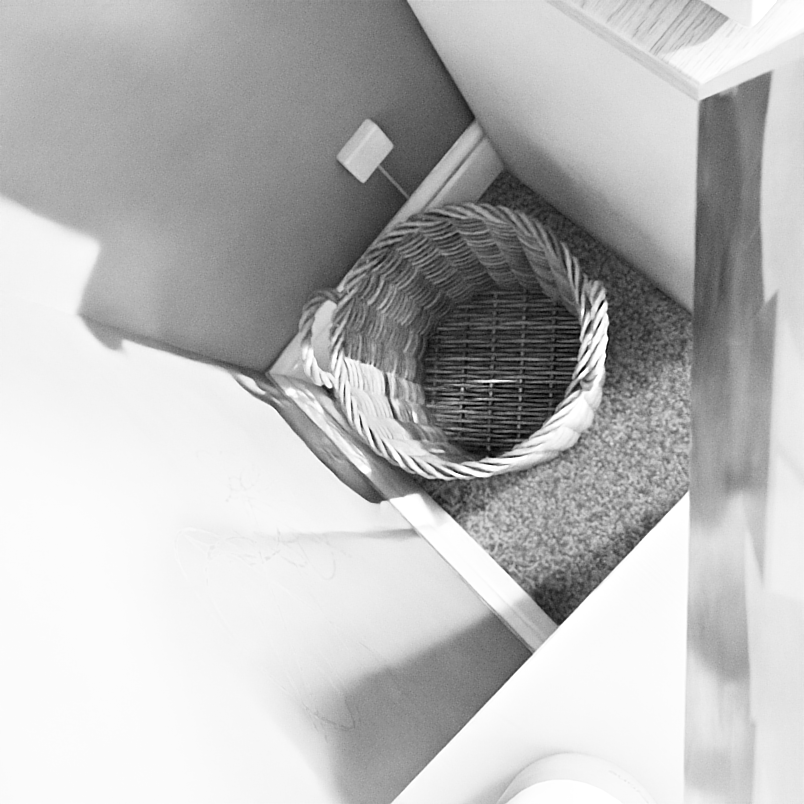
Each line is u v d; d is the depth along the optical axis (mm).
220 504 748
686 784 208
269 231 1022
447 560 1115
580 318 950
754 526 132
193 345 1073
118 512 607
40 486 561
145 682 473
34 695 405
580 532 1205
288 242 1067
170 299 976
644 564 451
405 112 1055
